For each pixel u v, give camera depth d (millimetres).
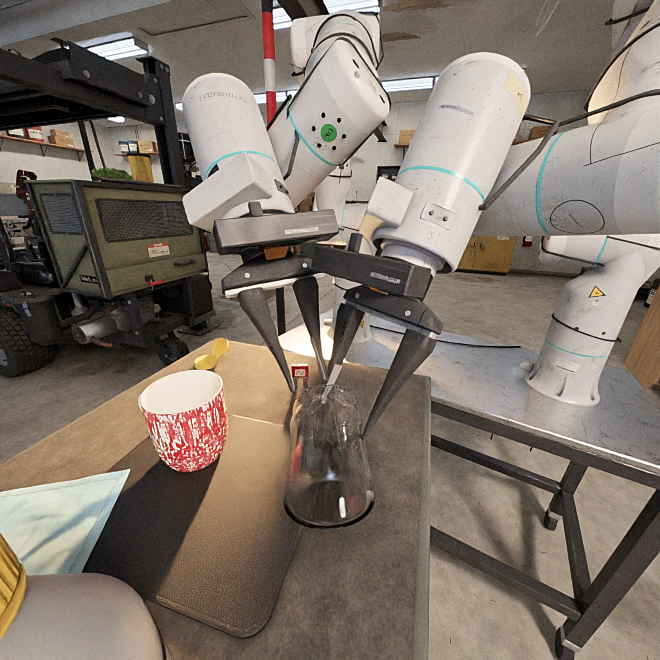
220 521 275
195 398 371
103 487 303
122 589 113
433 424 1582
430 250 268
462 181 261
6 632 73
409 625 211
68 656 82
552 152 262
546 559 963
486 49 3543
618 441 553
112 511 281
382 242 309
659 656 741
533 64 3849
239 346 638
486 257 5450
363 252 843
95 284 1510
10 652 72
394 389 288
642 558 557
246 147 322
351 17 451
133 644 99
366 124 345
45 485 306
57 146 6373
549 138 262
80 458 344
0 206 5795
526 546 1001
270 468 334
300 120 350
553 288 4666
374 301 313
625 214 230
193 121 334
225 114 323
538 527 1064
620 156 219
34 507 281
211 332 2674
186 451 303
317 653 196
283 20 2973
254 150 325
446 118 264
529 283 4963
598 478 1270
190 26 3244
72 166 6892
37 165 6265
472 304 3710
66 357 2167
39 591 86
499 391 704
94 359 2151
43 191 1384
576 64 3794
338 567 246
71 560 238
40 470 326
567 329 640
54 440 369
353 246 275
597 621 649
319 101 330
